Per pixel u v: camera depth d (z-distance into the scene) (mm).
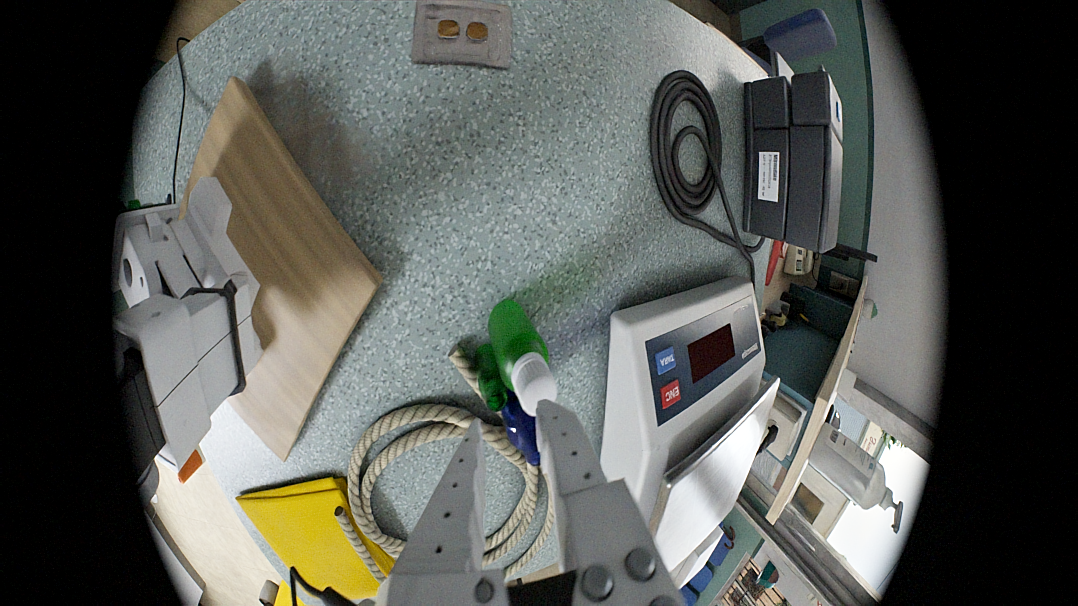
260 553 949
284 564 180
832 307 554
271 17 89
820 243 175
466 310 193
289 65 107
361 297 149
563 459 78
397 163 154
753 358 237
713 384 211
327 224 132
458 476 75
